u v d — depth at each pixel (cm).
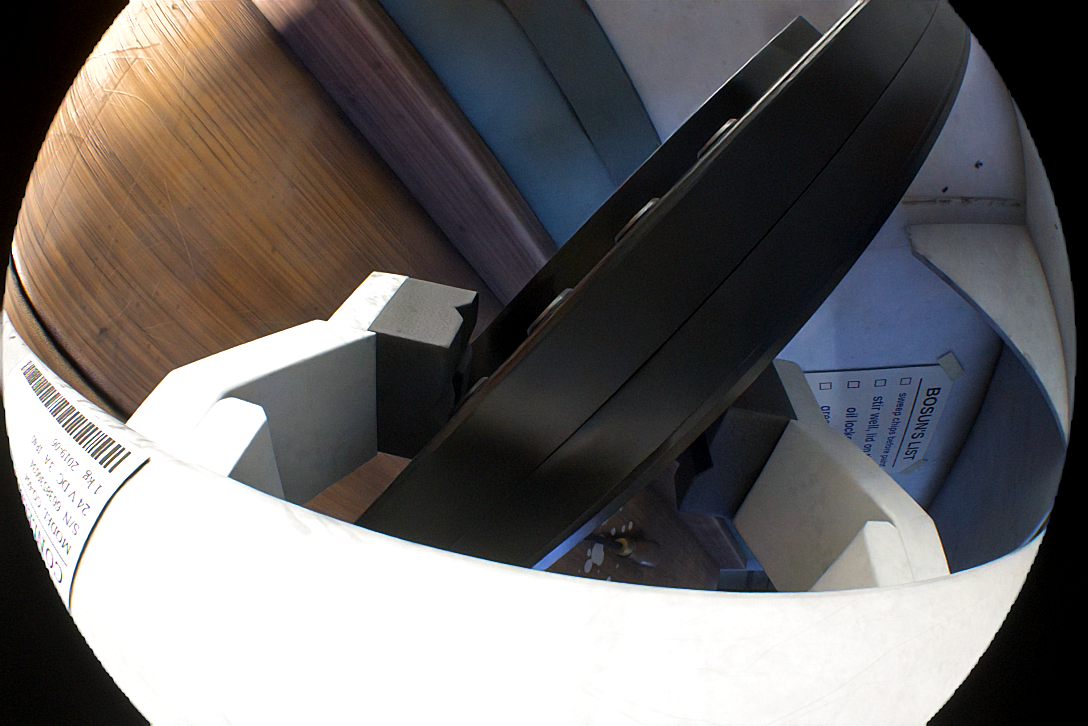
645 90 20.8
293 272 21.2
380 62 20.3
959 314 23.9
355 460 6.0
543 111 23.3
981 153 14.3
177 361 15.9
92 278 12.1
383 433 6.2
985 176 15.2
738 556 76.2
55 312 10.3
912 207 19.7
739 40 17.0
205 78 15.8
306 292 21.8
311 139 21.8
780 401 5.7
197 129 16.1
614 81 20.5
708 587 78.4
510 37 20.0
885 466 42.6
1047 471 11.2
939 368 28.5
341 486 22.6
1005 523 18.1
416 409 6.0
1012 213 15.2
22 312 8.1
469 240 29.9
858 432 38.9
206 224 17.1
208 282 17.3
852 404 35.7
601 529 44.7
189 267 16.5
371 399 5.8
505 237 28.9
